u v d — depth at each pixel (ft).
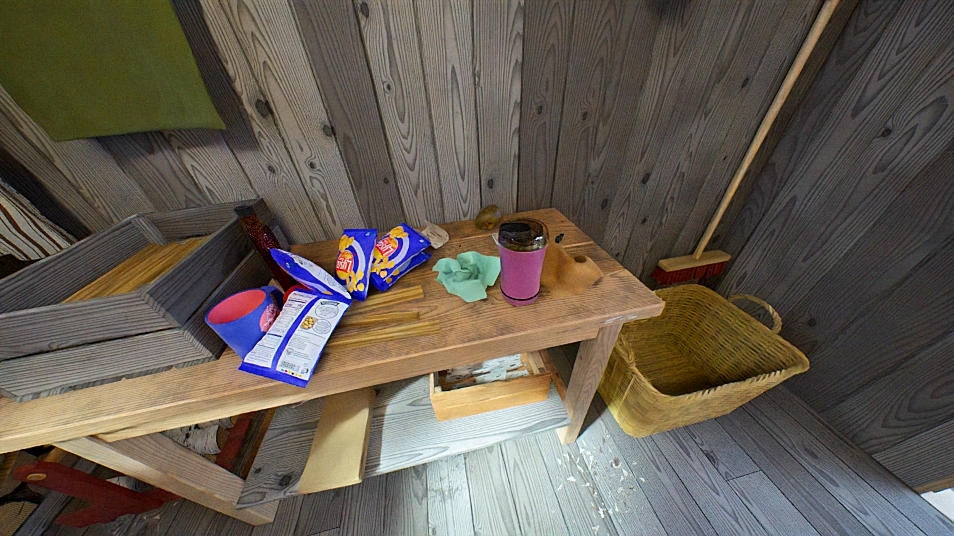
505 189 2.860
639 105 2.642
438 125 2.380
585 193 3.090
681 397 2.409
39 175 2.035
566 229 2.606
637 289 1.839
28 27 1.492
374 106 2.205
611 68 2.393
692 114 2.793
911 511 2.520
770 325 3.601
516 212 3.069
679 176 3.228
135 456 1.709
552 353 4.188
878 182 2.551
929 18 2.175
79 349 1.336
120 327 1.312
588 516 2.631
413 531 2.621
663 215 3.540
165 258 1.894
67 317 1.226
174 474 1.914
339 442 2.602
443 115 2.343
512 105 2.406
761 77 2.713
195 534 2.704
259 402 1.652
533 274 1.597
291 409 3.025
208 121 1.811
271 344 1.413
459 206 2.867
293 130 2.190
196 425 3.351
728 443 3.058
